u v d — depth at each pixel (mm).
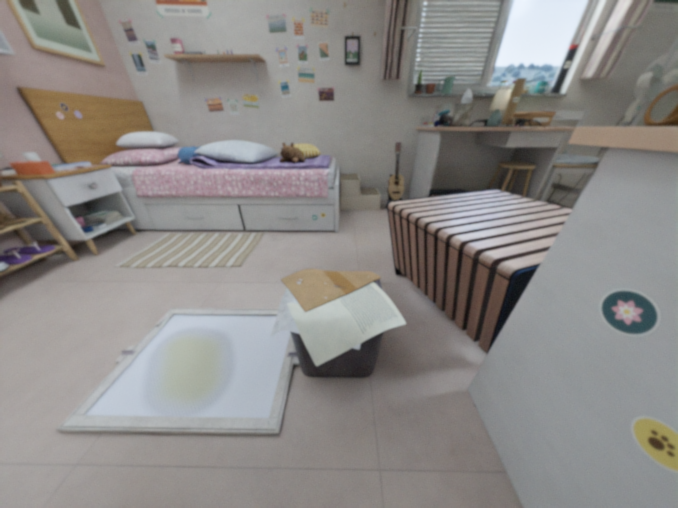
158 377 771
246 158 1644
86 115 1675
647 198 303
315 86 2068
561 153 2345
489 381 625
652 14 1791
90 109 1701
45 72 1472
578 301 391
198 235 1755
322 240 1703
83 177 1384
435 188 2558
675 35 1855
